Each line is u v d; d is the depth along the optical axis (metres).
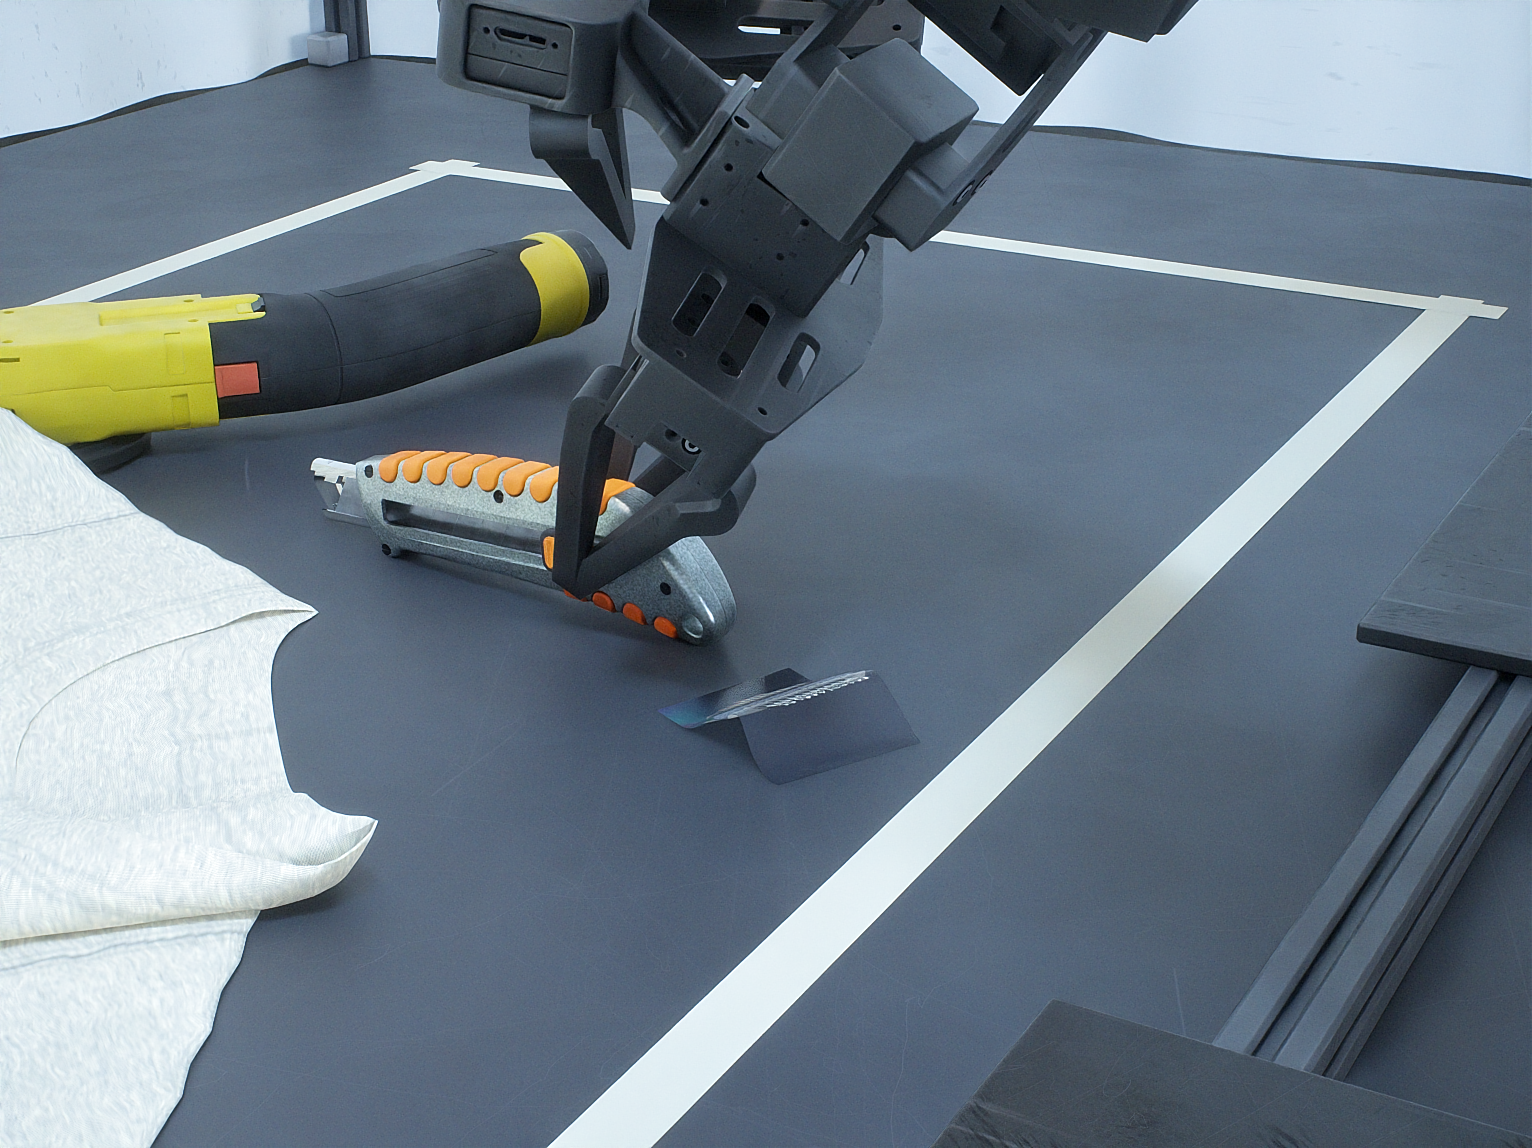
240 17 1.417
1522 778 0.605
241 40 1.421
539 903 0.552
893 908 0.549
